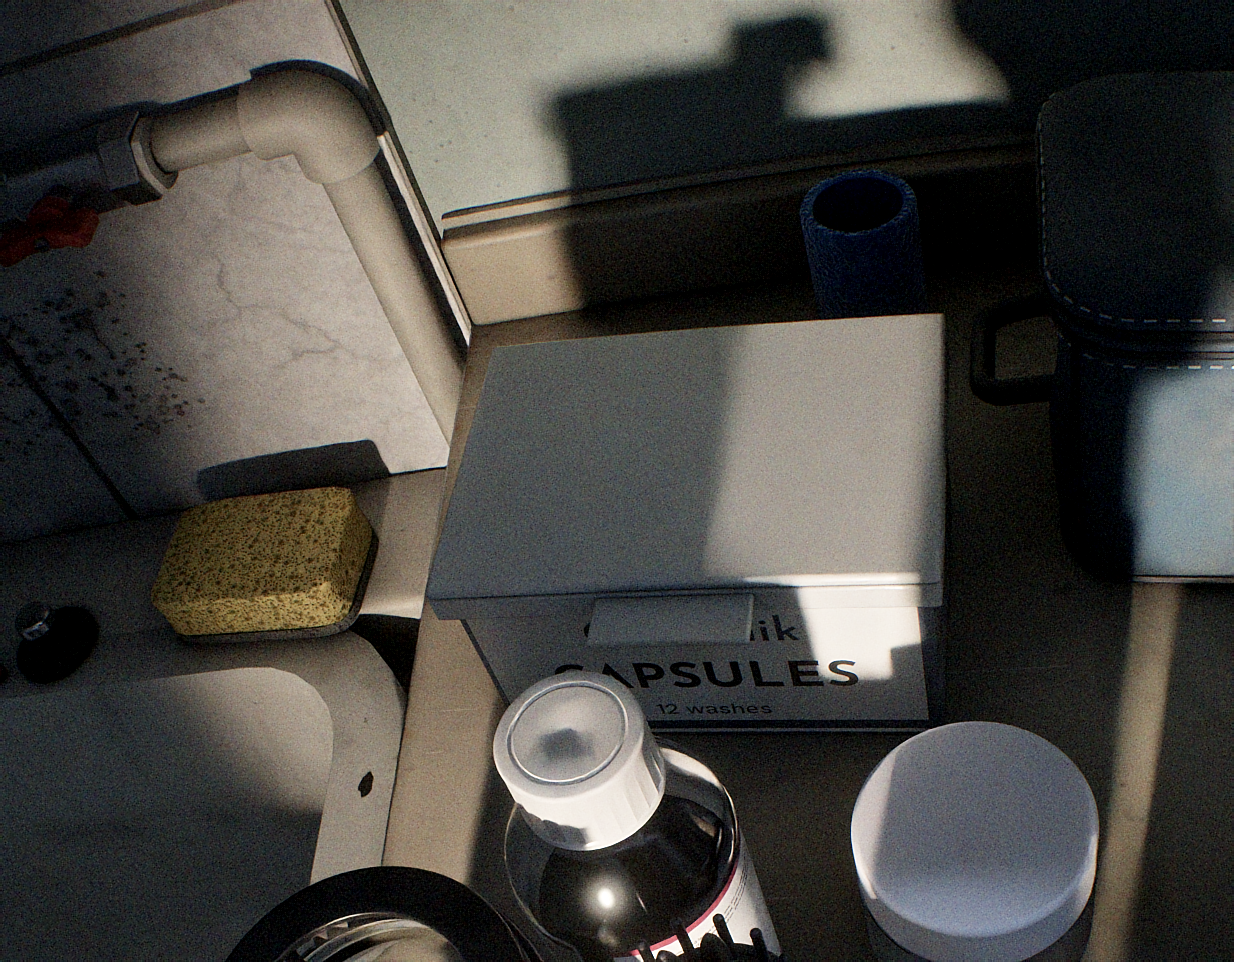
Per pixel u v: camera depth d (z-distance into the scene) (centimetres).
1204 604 42.2
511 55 47.1
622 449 40.5
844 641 39.2
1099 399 36.6
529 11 45.5
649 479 39.7
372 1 45.4
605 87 48.1
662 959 20.0
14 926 81.1
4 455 66.3
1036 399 40.9
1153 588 43.0
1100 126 36.7
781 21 45.0
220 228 53.8
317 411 62.8
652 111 48.8
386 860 45.9
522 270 54.1
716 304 54.1
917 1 43.7
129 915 79.0
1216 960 37.2
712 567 37.6
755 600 37.8
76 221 47.3
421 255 54.6
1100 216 35.0
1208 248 33.6
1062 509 43.1
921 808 35.5
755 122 48.9
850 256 45.7
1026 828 34.5
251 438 64.6
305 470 66.3
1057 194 36.1
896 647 39.0
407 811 46.6
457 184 52.4
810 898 41.3
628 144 50.2
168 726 66.7
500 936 28.4
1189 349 34.0
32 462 66.7
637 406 41.2
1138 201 35.0
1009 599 44.2
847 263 46.0
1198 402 35.7
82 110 48.8
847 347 40.2
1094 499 40.4
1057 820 34.4
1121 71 45.0
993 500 46.2
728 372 40.9
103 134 47.8
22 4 44.7
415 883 29.5
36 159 48.3
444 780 46.8
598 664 42.2
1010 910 33.7
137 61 46.9
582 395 42.1
